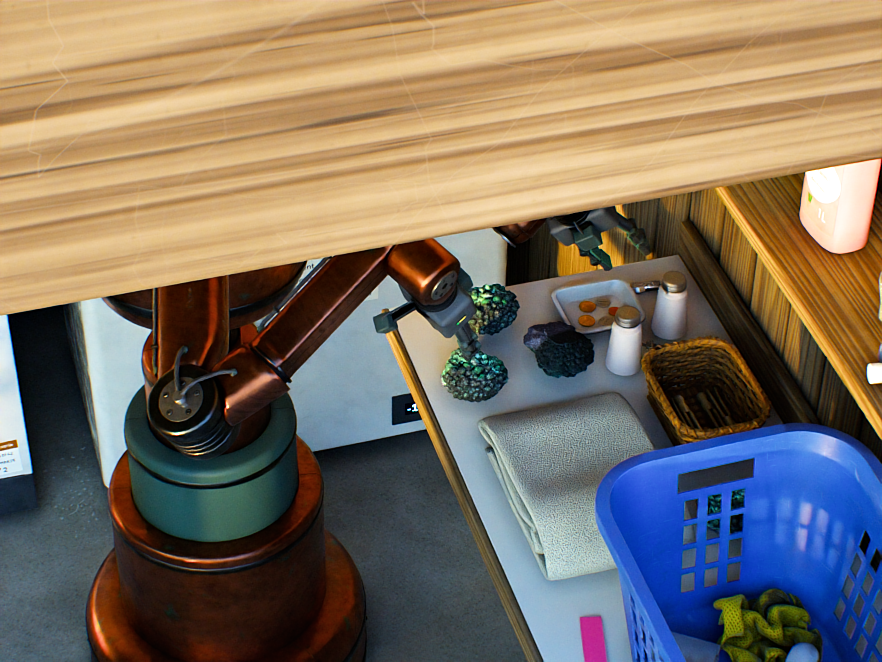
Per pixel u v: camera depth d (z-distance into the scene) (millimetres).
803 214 2621
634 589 2495
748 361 3210
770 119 464
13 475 4123
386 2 415
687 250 3384
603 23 434
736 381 3106
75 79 405
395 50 423
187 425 2660
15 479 4134
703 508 2733
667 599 2797
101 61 404
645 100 450
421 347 3247
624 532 2684
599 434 3017
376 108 431
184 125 419
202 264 443
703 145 463
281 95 422
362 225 449
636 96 449
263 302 3159
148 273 440
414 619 4004
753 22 445
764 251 2597
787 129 468
